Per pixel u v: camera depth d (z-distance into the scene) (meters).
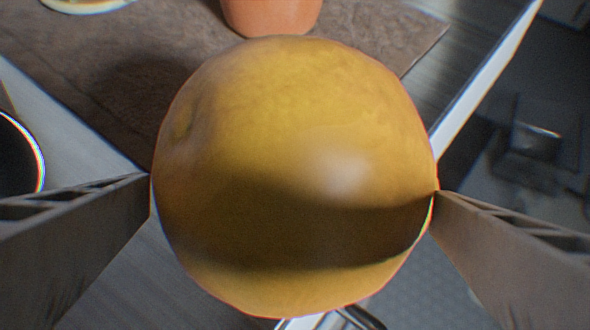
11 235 0.057
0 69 0.248
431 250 1.243
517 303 0.070
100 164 0.212
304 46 0.095
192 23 0.274
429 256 1.232
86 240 0.078
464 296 1.166
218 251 0.088
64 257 0.070
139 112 0.228
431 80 0.258
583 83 1.699
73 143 0.219
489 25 0.293
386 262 0.098
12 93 0.237
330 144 0.083
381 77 0.097
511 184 1.394
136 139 0.217
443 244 0.104
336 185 0.083
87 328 0.166
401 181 0.090
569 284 0.058
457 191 1.366
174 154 0.100
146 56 0.254
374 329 0.222
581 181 1.413
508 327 0.073
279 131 0.083
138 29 0.268
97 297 0.174
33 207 0.073
